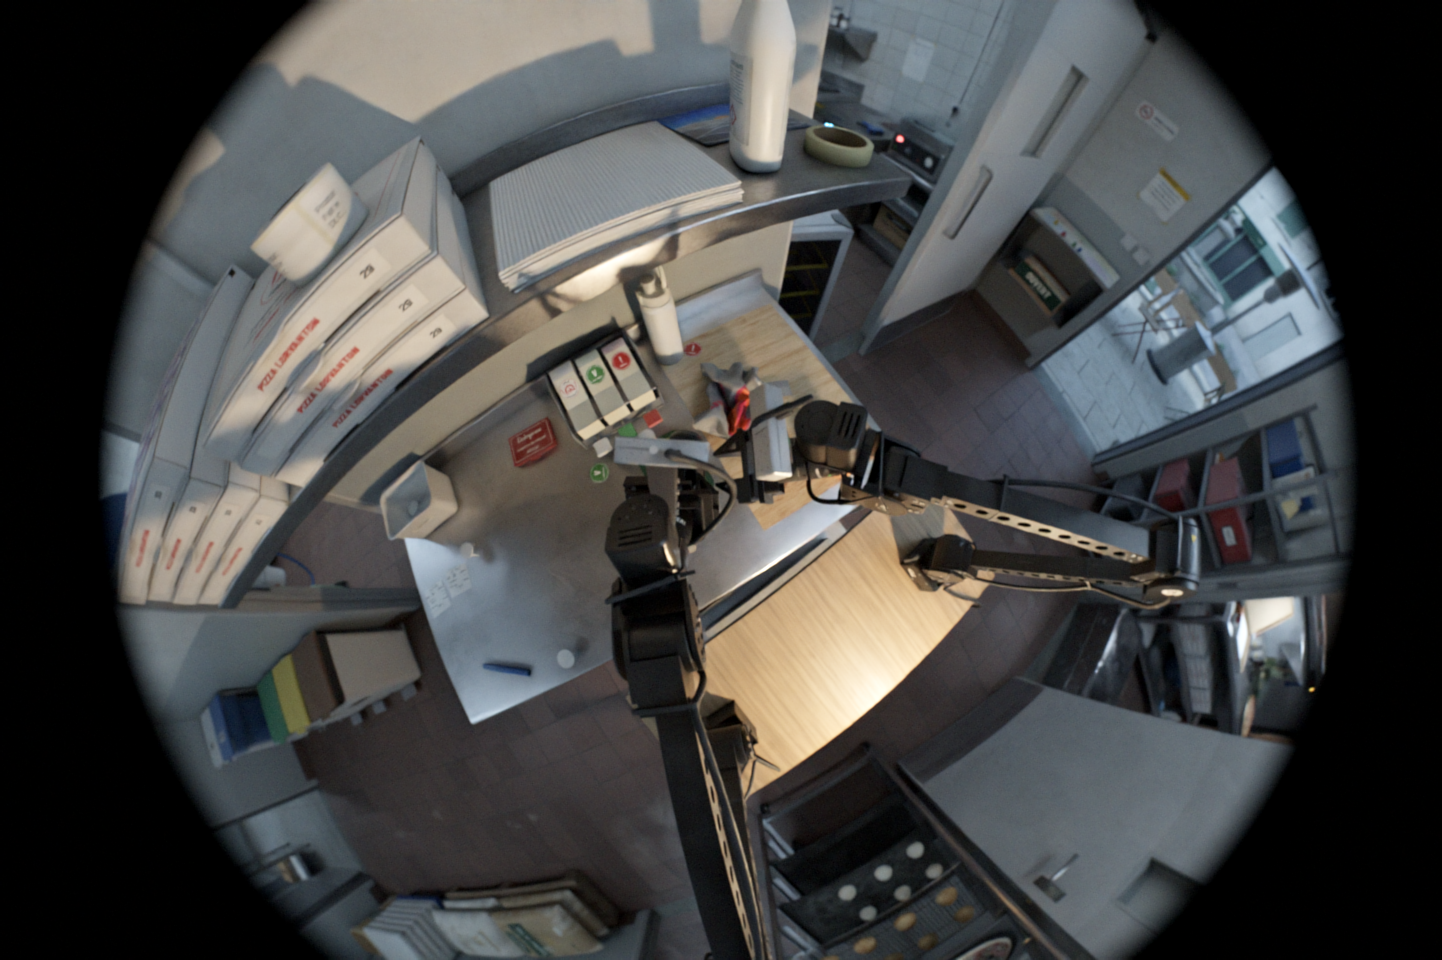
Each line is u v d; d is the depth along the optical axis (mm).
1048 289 1298
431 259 159
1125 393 1930
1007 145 614
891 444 354
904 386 1829
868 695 619
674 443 290
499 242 231
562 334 682
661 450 290
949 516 732
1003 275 1720
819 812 1179
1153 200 577
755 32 146
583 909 816
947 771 1001
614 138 289
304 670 702
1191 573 148
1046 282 1333
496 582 657
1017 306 1755
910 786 1174
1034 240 1364
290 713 612
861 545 714
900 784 870
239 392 93
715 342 832
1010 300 1781
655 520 269
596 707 1338
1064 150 684
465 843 988
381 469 605
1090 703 804
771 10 129
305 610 701
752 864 260
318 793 840
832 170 302
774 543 694
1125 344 2132
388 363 192
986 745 1014
